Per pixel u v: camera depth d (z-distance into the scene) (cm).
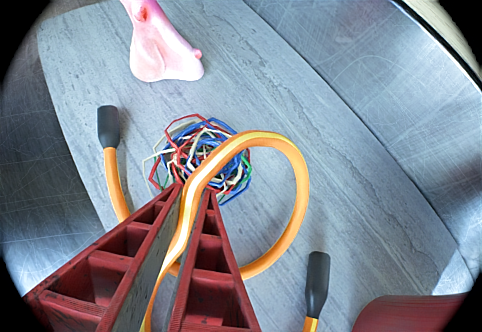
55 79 15.9
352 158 19.4
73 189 13.3
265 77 21.2
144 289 5.5
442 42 13.6
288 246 13.8
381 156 20.5
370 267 15.4
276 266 14.0
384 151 20.9
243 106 19.0
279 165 17.3
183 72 18.0
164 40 15.7
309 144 18.9
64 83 16.0
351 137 20.5
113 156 13.5
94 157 14.2
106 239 5.6
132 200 13.7
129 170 14.4
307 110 20.6
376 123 20.8
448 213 18.4
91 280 5.3
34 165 13.2
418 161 19.0
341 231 16.1
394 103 18.5
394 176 19.8
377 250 16.2
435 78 14.9
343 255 15.4
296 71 22.7
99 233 12.6
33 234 11.6
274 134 10.6
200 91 18.6
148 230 6.4
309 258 14.2
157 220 6.9
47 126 14.5
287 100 20.6
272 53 23.1
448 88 14.5
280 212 15.7
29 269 10.7
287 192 16.5
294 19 22.5
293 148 11.5
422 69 15.4
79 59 17.2
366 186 18.5
